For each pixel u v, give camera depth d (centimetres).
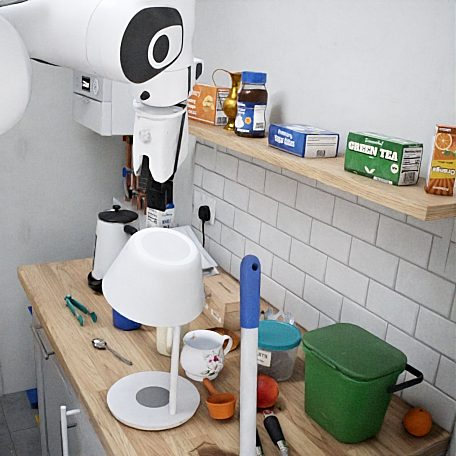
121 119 191.7
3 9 55.1
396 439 105.8
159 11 60.7
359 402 99.7
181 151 81.9
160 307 96.3
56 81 226.2
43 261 245.4
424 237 110.3
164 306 96.5
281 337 123.2
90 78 196.7
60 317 144.2
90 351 129.4
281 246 154.2
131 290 96.2
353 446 103.3
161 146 75.0
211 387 115.4
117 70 60.2
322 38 132.5
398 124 114.4
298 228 146.7
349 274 130.9
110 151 246.9
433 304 109.6
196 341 126.8
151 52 60.3
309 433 106.4
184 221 208.9
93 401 111.0
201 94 162.6
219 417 107.0
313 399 109.0
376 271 122.9
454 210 91.2
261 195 160.9
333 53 129.7
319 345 106.1
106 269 159.3
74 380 118.3
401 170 99.1
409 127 111.9
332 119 132.2
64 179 239.8
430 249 109.4
